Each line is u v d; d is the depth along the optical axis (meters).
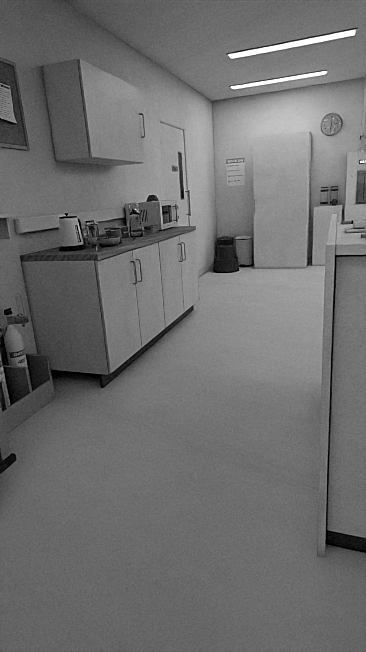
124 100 3.346
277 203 6.333
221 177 6.975
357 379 1.231
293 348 3.276
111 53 3.737
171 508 1.690
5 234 2.400
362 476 1.314
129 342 2.997
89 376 3.019
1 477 1.963
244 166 6.801
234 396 2.573
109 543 1.542
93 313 2.668
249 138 6.658
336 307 1.191
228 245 6.658
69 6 3.152
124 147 3.370
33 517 1.698
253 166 6.296
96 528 1.616
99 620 1.267
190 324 4.067
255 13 3.531
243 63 4.863
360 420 1.264
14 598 1.359
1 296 2.595
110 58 3.723
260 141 6.165
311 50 4.594
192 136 5.858
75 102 2.855
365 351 1.200
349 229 1.368
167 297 3.654
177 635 1.209
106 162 3.413
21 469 2.010
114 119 3.207
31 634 1.243
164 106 4.892
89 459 2.048
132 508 1.705
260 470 1.880
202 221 6.437
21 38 2.695
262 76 5.476
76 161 3.167
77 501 1.768
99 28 3.543
